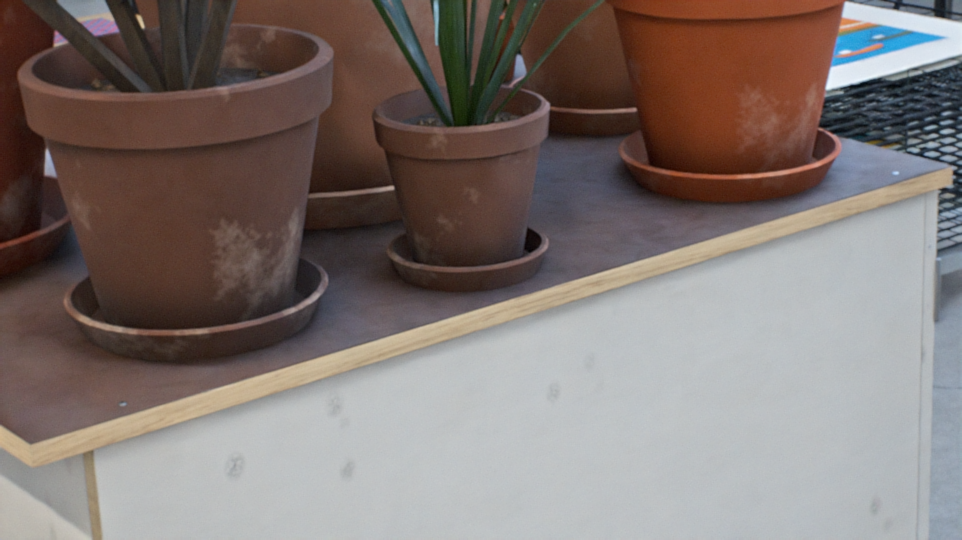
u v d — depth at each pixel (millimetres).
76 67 1657
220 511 1572
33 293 1740
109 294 1603
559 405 1753
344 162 1865
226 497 1573
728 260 1833
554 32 2092
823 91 1913
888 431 2016
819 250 1899
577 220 1861
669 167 1923
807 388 1933
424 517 1693
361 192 1840
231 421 1559
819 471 1969
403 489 1673
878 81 4696
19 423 1485
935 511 4036
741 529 1923
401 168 1687
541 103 1705
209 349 1579
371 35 1812
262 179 1556
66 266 1802
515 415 1726
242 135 1520
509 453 1732
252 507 1589
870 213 1929
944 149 6280
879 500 2032
